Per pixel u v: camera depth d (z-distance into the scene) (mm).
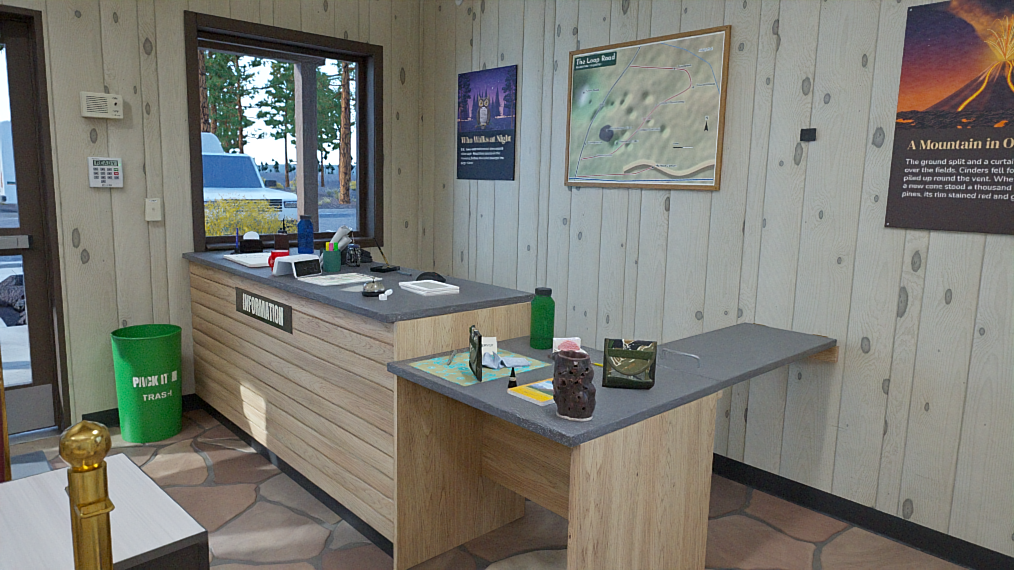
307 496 2811
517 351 2330
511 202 4026
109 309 3445
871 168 2530
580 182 3583
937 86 2340
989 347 2298
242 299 3123
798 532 2616
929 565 2409
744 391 2991
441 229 4568
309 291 2524
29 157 3253
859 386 2625
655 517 1865
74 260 3312
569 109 3599
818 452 2766
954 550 2422
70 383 3366
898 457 2540
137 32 3378
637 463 1769
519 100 3906
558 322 3814
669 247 3223
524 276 3993
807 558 2434
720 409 3088
